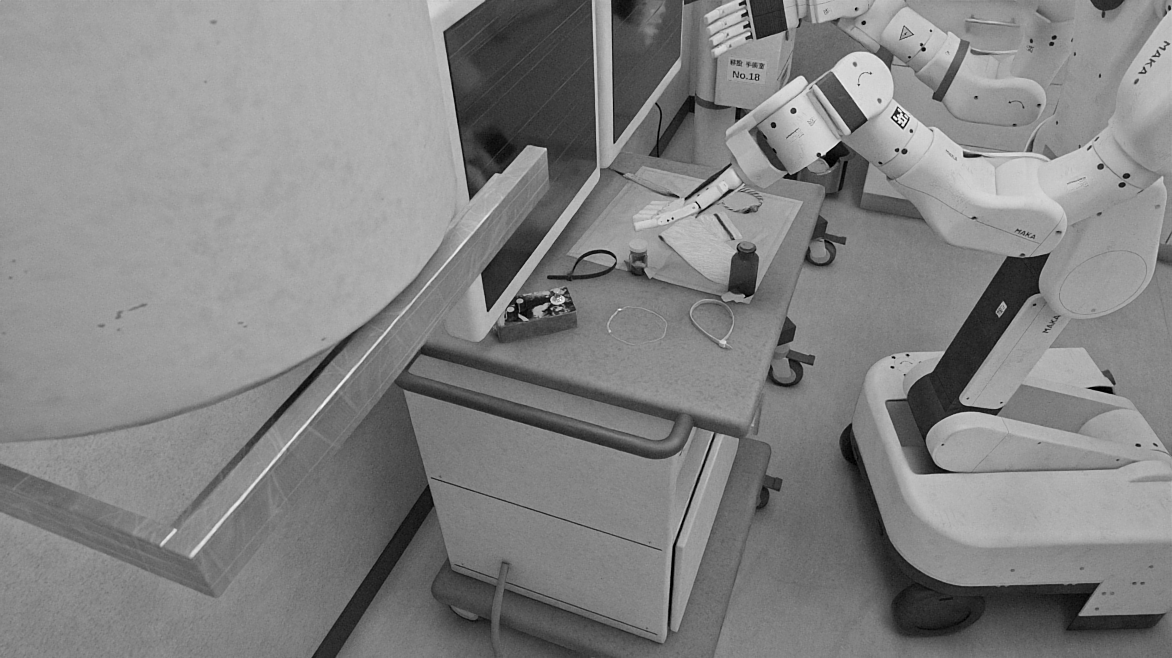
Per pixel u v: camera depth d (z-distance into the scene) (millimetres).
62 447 971
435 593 1608
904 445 1805
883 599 1761
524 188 459
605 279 1199
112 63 228
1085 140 1132
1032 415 1678
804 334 2422
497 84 797
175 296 277
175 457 1148
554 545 1408
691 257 1229
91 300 264
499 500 1379
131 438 1066
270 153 273
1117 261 1198
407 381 1061
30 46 215
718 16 1382
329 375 335
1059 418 1685
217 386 306
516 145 869
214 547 280
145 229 258
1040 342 1381
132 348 281
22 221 241
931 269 2647
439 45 687
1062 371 1748
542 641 1709
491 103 794
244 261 285
